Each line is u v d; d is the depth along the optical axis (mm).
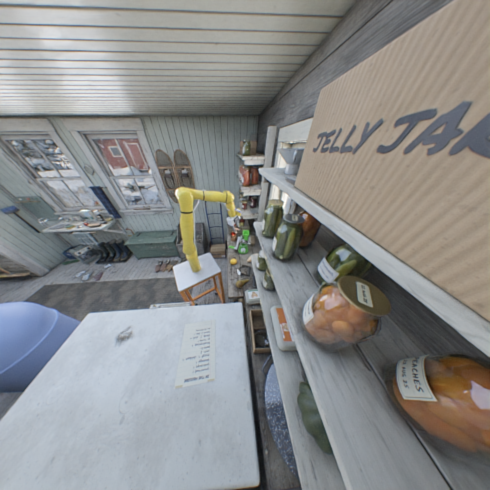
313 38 507
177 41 510
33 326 848
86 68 658
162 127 1555
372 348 267
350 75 144
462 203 73
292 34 488
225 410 523
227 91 931
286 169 416
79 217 2166
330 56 483
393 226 105
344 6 396
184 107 1239
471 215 70
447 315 80
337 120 163
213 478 416
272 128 952
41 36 479
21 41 500
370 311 171
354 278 214
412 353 260
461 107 73
